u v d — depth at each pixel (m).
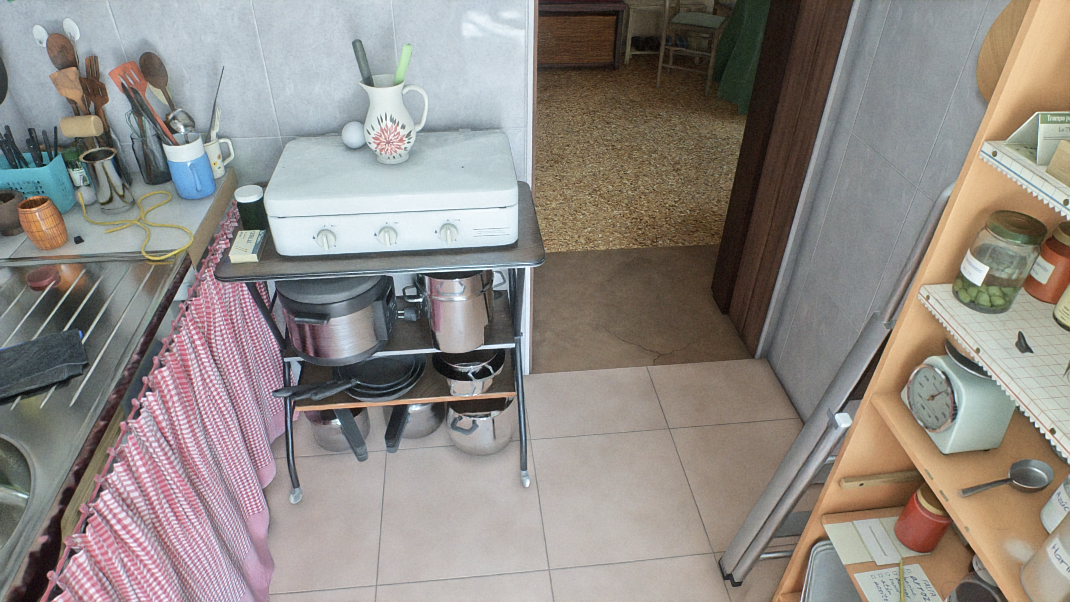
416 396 1.952
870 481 1.370
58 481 0.960
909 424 1.162
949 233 1.015
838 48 1.803
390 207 1.504
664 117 4.359
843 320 1.953
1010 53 0.860
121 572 1.039
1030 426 1.160
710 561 1.812
